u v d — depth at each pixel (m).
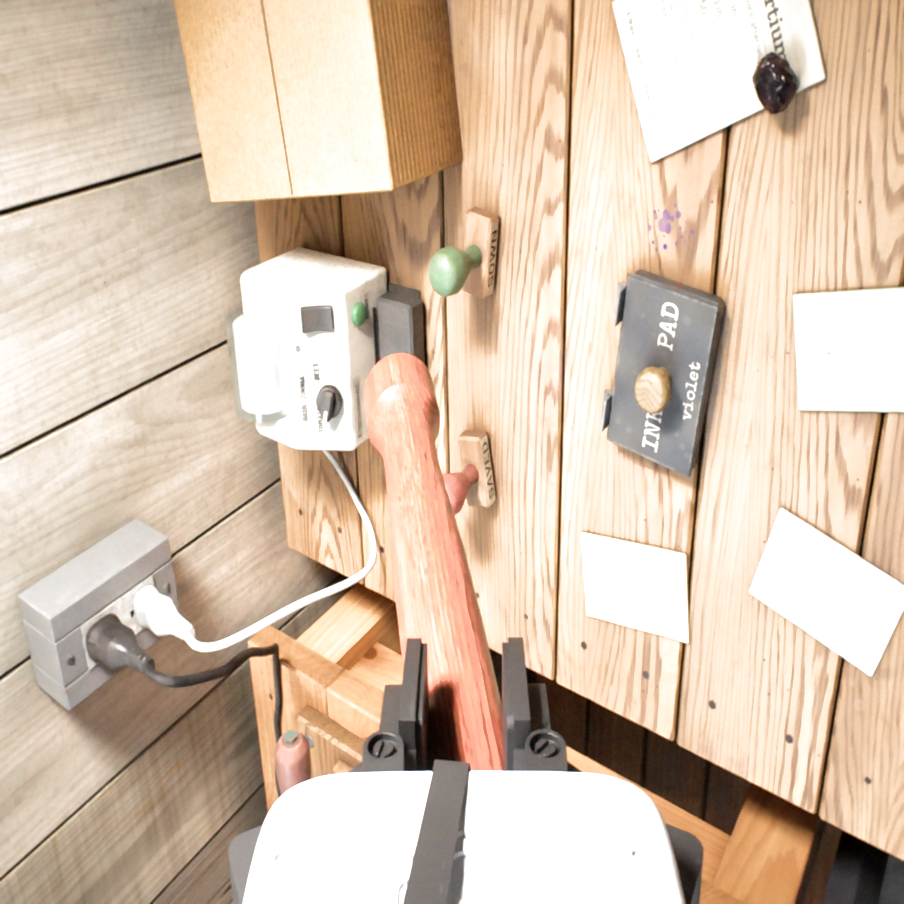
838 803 0.619
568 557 0.701
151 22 0.704
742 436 0.582
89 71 0.667
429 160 0.616
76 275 0.688
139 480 0.775
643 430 0.606
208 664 0.889
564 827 0.196
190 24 0.654
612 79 0.564
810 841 0.717
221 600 0.889
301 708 0.875
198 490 0.836
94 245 0.696
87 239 0.690
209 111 0.669
